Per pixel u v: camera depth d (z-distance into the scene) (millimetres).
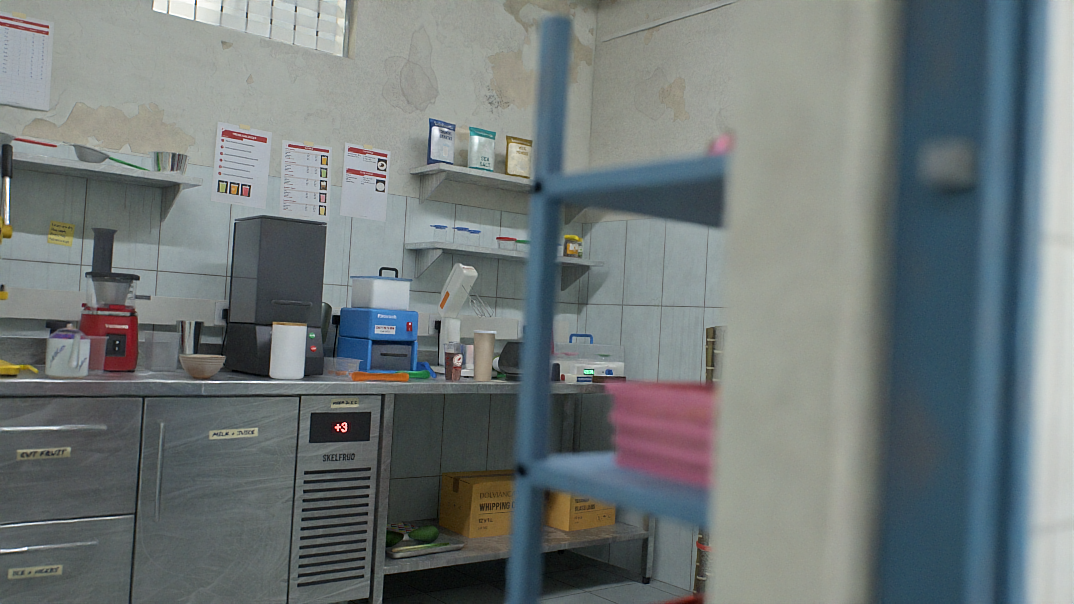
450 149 3904
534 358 1230
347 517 3085
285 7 4749
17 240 3035
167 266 3333
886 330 758
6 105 3016
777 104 783
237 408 2843
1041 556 950
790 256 764
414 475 3986
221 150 3448
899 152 758
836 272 729
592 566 4225
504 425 4284
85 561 2579
